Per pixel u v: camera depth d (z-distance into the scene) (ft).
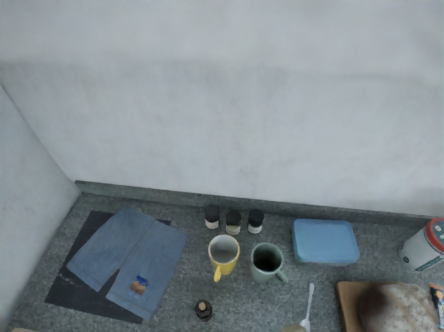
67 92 1.618
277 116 1.580
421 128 1.482
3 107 1.649
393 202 2.126
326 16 0.172
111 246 2.178
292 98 1.461
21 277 1.933
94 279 1.968
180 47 0.206
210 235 2.284
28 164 1.954
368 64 0.196
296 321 1.781
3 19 0.195
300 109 1.514
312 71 1.311
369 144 1.652
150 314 1.801
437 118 1.404
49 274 1.988
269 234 2.293
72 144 2.057
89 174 2.393
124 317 1.784
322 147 1.735
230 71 1.377
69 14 0.190
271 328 1.751
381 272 2.026
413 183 1.896
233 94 1.494
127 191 2.452
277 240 2.250
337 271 2.043
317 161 1.852
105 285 1.945
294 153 1.819
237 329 1.747
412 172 1.801
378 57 0.190
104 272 2.012
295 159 1.867
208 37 0.197
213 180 2.207
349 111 1.473
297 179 2.049
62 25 0.198
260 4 0.173
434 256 1.780
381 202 2.149
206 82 1.451
